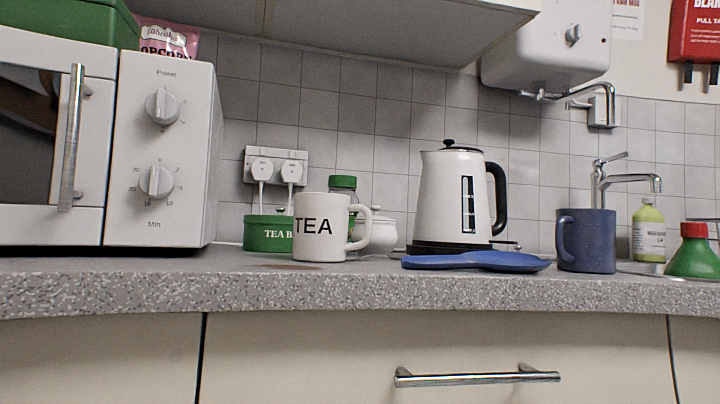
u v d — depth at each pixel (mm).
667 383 598
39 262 470
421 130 1161
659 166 1361
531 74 1097
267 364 466
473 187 817
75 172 510
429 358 515
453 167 821
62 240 534
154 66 574
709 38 1392
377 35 1024
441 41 1041
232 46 1045
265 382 464
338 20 961
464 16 922
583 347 571
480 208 817
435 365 516
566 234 664
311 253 581
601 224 643
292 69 1079
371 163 1116
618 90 1355
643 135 1354
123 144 558
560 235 635
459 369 524
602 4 1086
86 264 456
